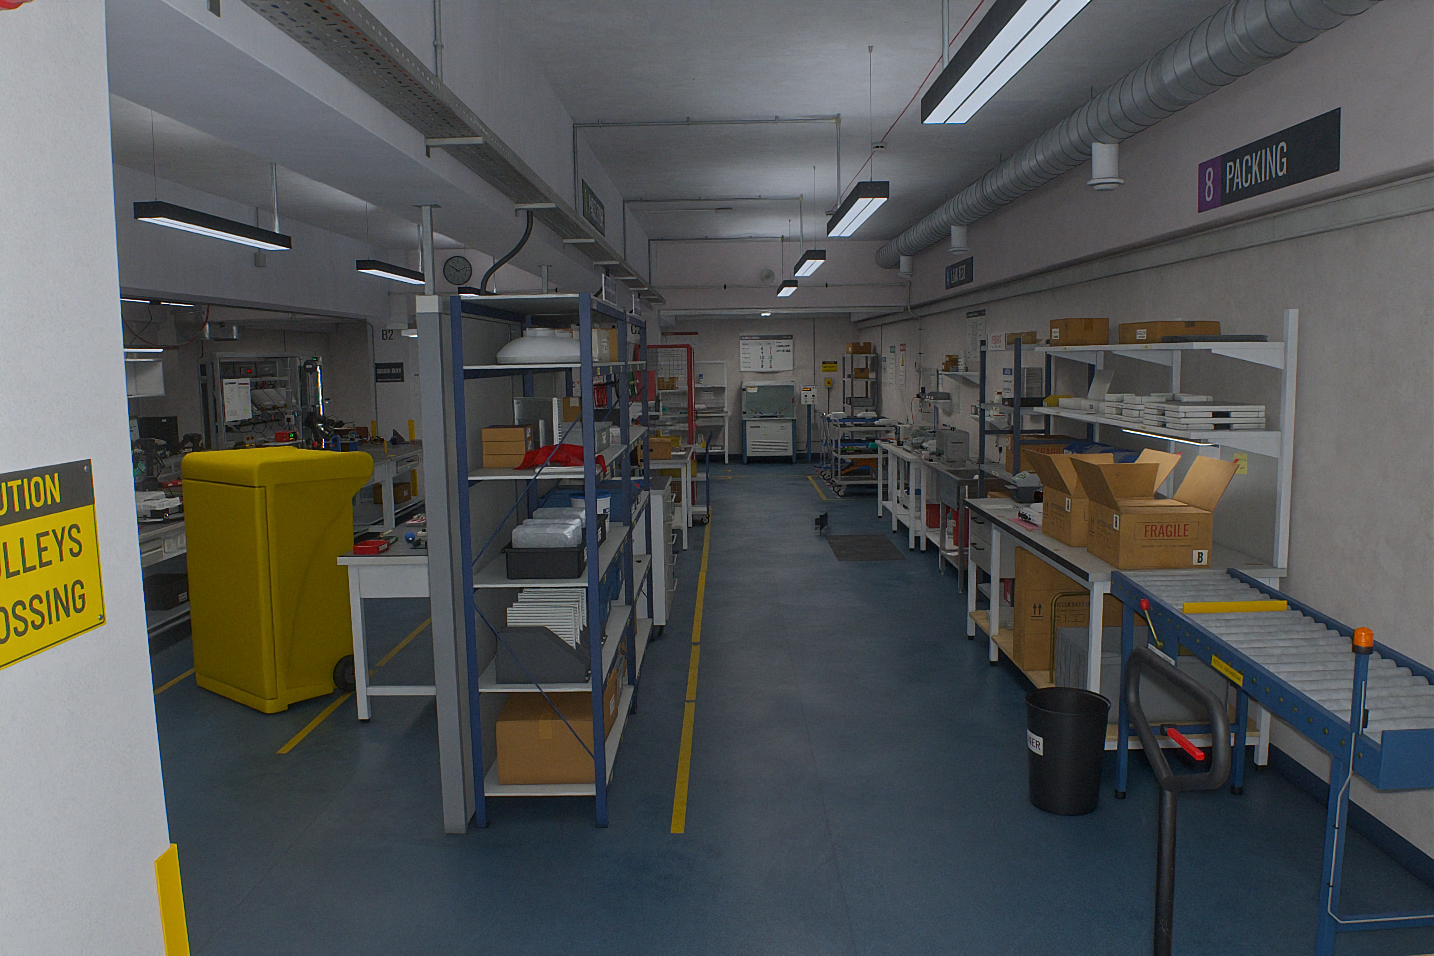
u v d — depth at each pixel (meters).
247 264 8.347
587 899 3.323
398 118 2.622
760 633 6.560
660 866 3.541
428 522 3.662
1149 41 4.343
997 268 7.999
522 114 4.280
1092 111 4.764
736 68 4.751
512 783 3.909
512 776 3.906
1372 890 3.211
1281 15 3.118
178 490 7.613
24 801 1.086
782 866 3.526
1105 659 4.271
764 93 5.217
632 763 4.467
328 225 9.739
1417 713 2.599
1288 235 3.968
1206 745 4.183
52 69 1.148
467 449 3.974
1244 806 3.876
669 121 5.807
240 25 1.737
